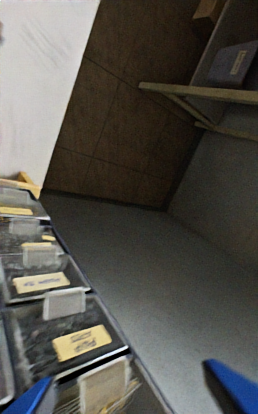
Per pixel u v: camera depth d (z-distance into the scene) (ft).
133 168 5.046
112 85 3.896
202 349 1.932
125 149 4.683
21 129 1.188
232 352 2.046
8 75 1.052
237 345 2.164
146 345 1.738
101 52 3.543
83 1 1.089
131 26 3.623
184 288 2.771
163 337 1.884
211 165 5.294
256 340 2.360
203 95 3.082
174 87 3.489
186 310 2.364
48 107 1.215
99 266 2.494
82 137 4.021
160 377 1.535
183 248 4.076
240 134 4.598
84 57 3.439
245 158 4.726
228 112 5.129
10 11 0.960
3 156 1.198
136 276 2.601
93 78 3.659
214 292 2.978
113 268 2.568
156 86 3.793
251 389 0.206
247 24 4.150
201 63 3.954
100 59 3.583
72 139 3.932
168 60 4.296
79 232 3.061
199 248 4.430
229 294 3.094
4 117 1.119
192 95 3.275
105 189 4.864
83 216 3.633
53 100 1.213
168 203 6.066
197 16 4.092
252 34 4.339
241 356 2.045
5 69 1.036
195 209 5.476
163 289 2.567
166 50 4.176
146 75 4.178
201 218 5.327
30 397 0.230
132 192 5.371
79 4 1.085
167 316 2.155
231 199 4.847
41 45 1.072
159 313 2.150
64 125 3.741
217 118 4.894
